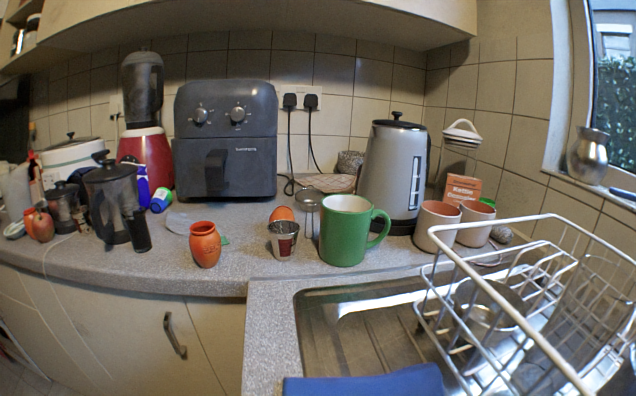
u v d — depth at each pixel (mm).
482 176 633
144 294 327
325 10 532
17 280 245
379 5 473
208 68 713
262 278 332
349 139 900
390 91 864
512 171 522
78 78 575
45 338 312
